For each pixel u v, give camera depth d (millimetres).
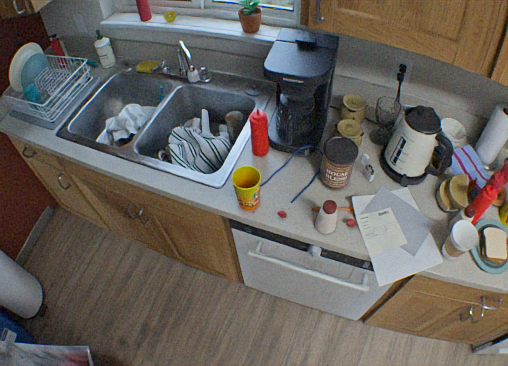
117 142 1380
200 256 1560
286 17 1268
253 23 1204
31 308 1592
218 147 1238
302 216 1009
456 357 1438
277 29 1259
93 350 1564
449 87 1086
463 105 1113
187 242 1471
